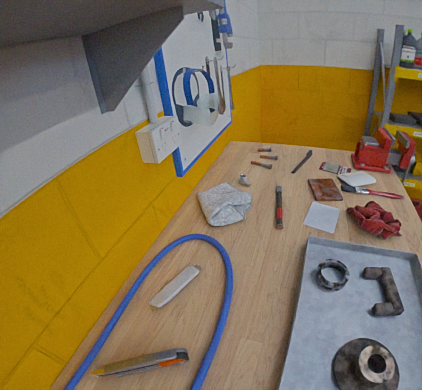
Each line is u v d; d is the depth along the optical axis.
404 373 0.260
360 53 1.307
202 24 0.637
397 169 1.419
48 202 0.306
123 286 0.489
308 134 1.824
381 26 1.141
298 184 0.754
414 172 1.361
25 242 0.273
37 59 0.244
